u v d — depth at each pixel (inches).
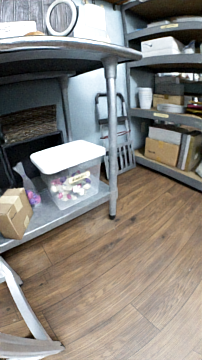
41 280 23.24
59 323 16.56
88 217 37.01
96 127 47.93
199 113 41.07
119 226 33.61
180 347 10.22
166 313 16.08
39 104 34.77
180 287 19.32
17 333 14.22
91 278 23.45
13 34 21.72
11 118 22.67
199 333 11.09
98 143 51.15
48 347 9.01
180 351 9.56
